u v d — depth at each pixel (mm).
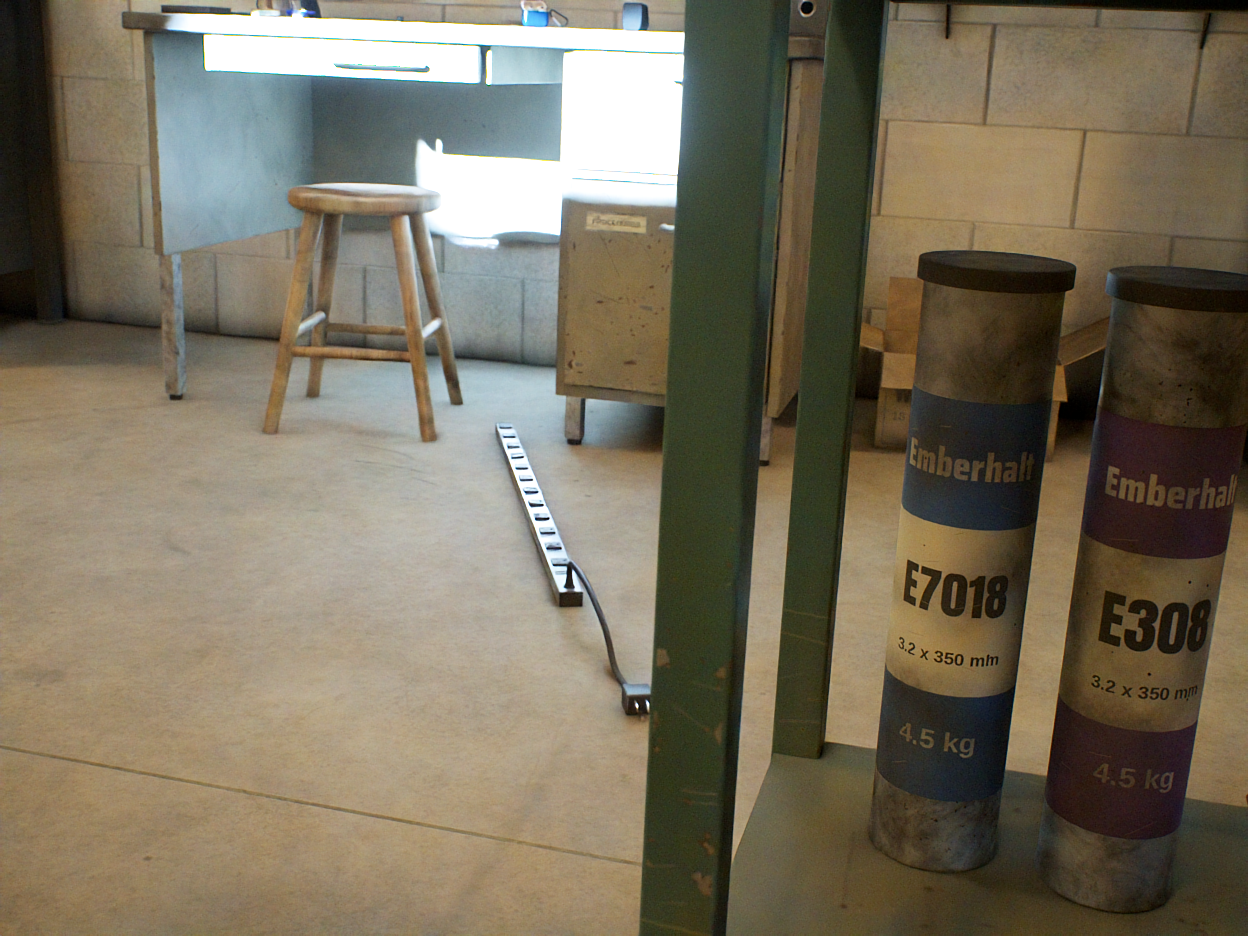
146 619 1833
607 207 2549
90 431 2686
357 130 3338
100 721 1557
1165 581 795
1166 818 841
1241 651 1883
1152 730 820
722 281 552
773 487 2519
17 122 3505
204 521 2214
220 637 1788
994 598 839
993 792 885
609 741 1561
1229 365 763
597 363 2630
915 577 852
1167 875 861
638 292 2574
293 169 3302
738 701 619
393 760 1499
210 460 2535
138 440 2640
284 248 3509
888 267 3138
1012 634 855
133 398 2943
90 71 3523
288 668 1708
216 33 2894
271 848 1326
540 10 2561
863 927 829
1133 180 2961
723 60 530
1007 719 877
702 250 551
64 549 2069
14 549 2060
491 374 3300
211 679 1670
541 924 1229
